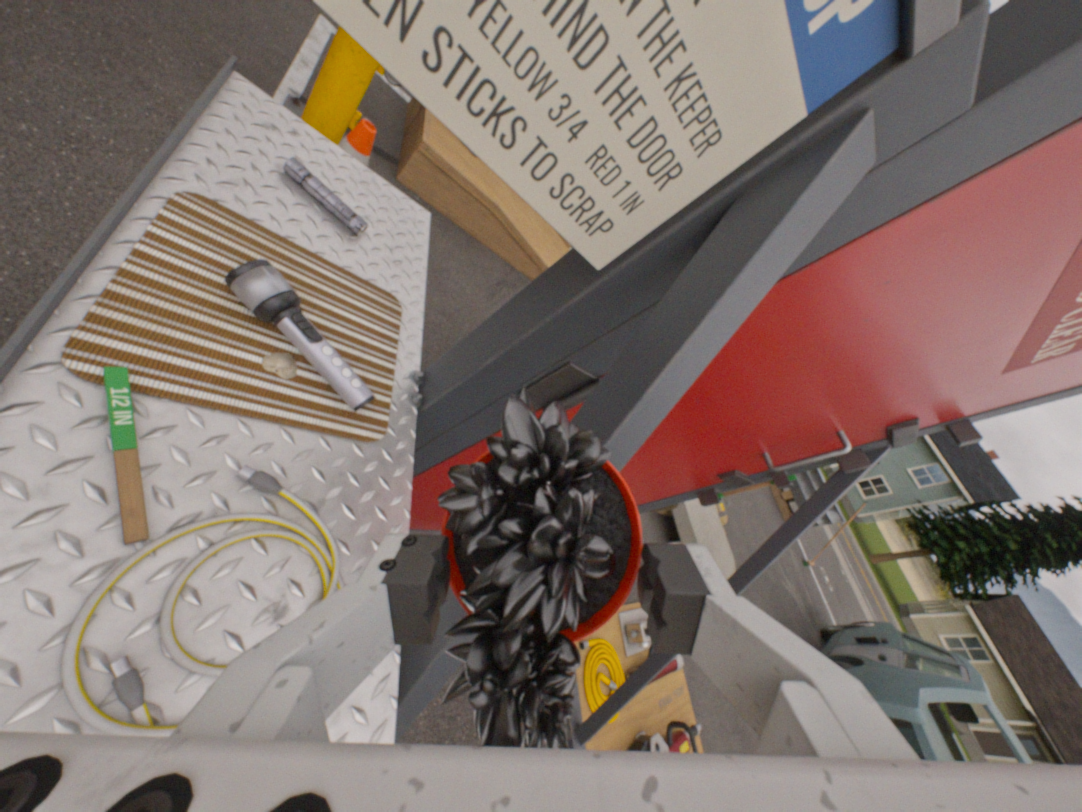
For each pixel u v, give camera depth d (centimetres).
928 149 27.2
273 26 187.1
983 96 25.0
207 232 41.4
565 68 21.0
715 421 72.0
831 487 107.9
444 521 9.8
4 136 93.9
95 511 27.5
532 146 24.5
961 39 21.5
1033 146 28.5
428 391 53.7
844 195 27.5
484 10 18.6
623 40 20.2
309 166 57.3
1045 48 23.5
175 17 146.2
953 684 281.1
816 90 23.5
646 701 184.6
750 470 110.7
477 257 243.2
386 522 43.4
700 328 28.0
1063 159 29.7
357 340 50.3
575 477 9.7
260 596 32.4
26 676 22.8
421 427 58.6
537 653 7.8
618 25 19.7
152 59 131.8
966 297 45.0
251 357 39.5
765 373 56.6
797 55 21.7
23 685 22.6
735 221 28.3
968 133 26.5
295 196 53.0
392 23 18.6
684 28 20.1
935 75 23.0
